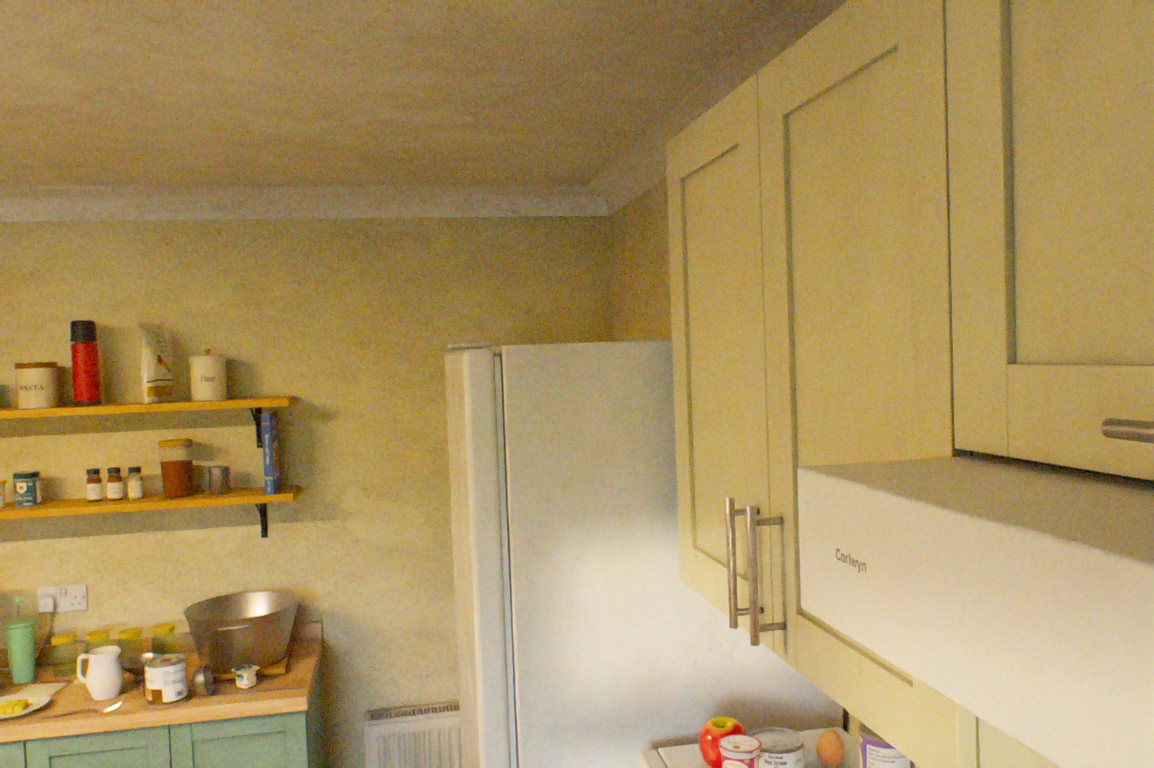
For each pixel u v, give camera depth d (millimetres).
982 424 743
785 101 1081
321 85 1960
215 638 2788
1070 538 454
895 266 877
